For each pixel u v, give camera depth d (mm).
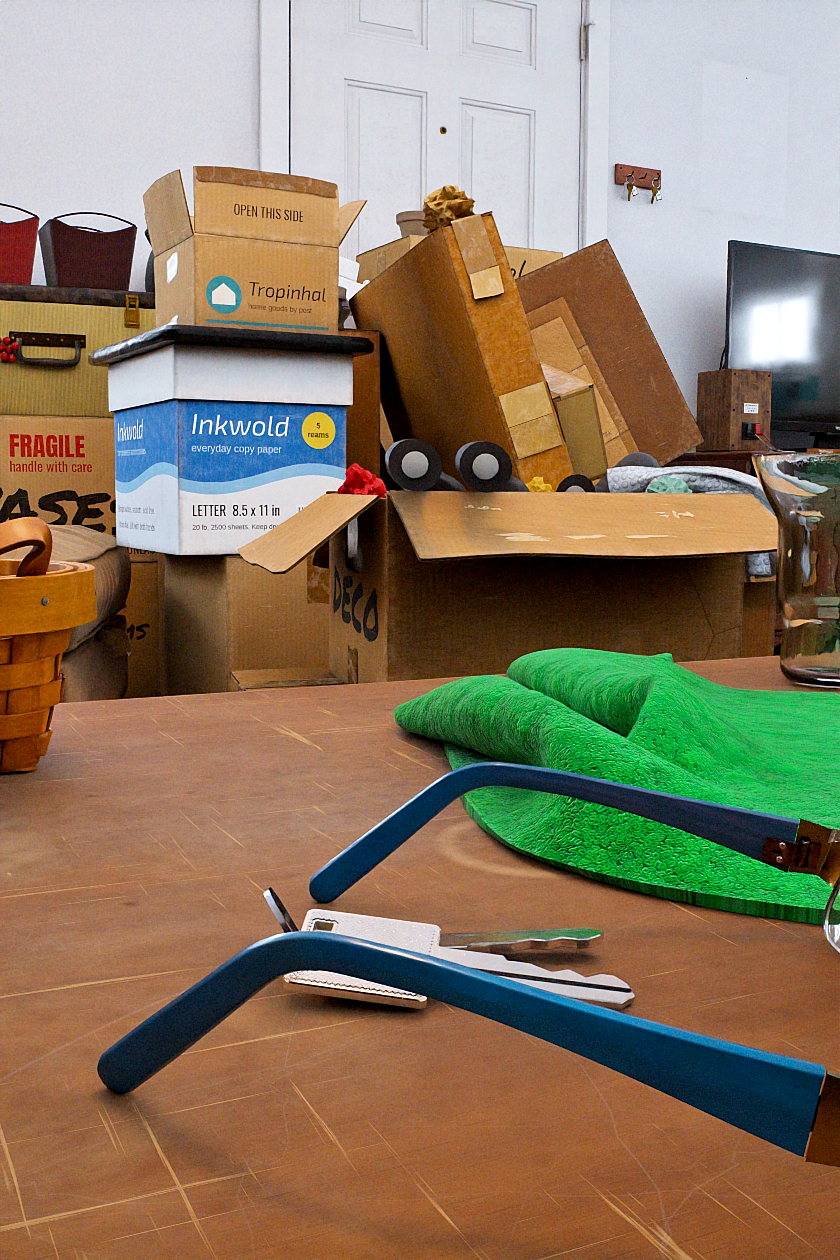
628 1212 174
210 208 1761
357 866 305
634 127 3740
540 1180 183
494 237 1776
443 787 302
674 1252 165
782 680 673
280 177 1802
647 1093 210
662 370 3166
